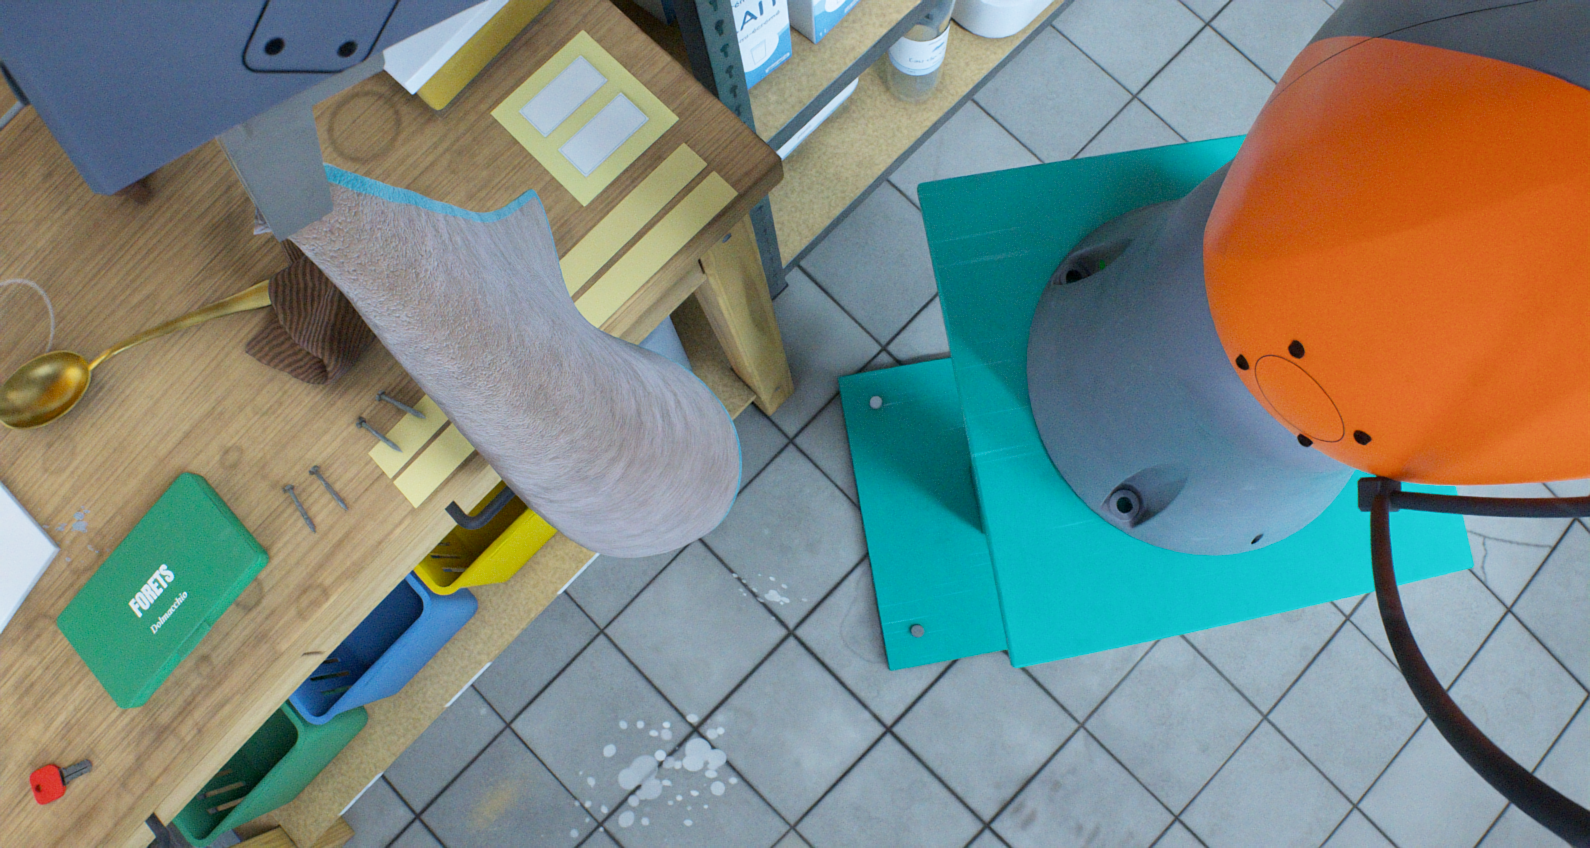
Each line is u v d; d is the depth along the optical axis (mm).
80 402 673
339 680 1247
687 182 695
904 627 1488
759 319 1098
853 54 1125
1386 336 264
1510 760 153
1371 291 263
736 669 1491
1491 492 1524
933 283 1595
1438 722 178
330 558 651
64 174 706
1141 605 652
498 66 715
